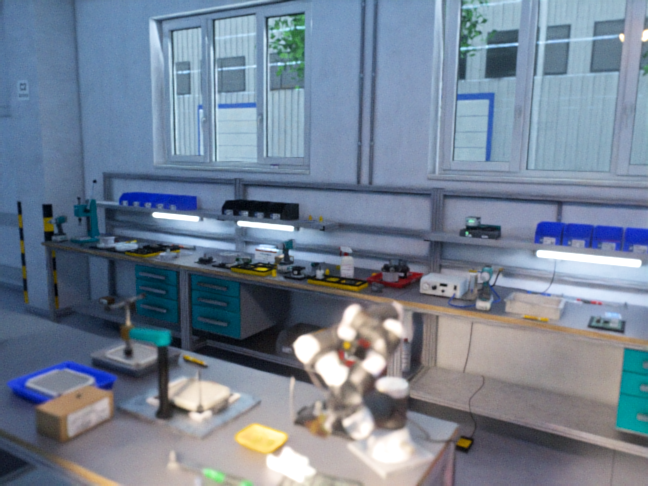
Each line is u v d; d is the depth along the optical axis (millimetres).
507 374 3777
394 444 1522
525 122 3621
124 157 5484
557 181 3434
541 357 3644
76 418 1647
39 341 2573
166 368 1713
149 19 5063
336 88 4164
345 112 4152
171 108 5227
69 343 2553
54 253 5638
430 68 3772
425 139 3857
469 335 3880
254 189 4695
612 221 3322
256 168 4721
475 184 3718
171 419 1724
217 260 4363
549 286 3343
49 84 5422
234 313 4015
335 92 4173
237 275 3899
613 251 3051
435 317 3922
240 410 1792
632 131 3327
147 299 4486
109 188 5663
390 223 4081
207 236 5047
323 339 1557
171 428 1687
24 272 5865
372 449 1549
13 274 6771
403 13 3819
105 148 5613
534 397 3490
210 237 5029
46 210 5517
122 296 5784
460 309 3086
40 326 2790
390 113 3966
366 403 1444
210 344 4461
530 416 3233
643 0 3182
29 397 1874
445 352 3991
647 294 3277
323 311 4494
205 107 4992
